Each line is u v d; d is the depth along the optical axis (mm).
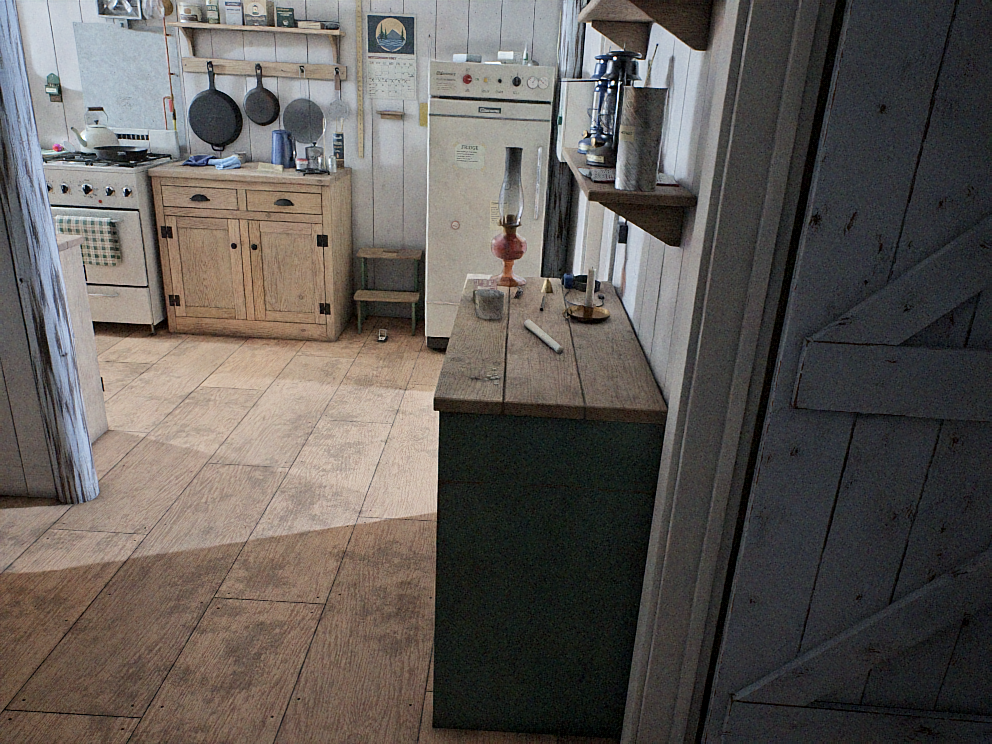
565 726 1764
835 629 1436
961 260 1154
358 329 4398
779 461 1316
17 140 2160
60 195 3903
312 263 4108
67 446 2515
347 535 2495
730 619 1443
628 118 1326
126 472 2806
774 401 1276
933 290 1173
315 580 2268
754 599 1423
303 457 2980
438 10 4103
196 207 4009
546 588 1623
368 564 2354
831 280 1195
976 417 1242
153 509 2584
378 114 4308
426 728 1775
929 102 1093
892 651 1424
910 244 1167
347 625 2091
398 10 4108
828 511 1345
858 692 1486
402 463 2974
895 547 1363
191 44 4166
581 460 1508
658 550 1446
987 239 1140
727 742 1528
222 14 4141
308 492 2736
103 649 1961
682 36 1331
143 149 4047
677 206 1439
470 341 1773
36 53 4241
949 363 1212
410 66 4206
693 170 1393
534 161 3729
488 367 1620
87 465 2579
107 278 4030
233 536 2459
